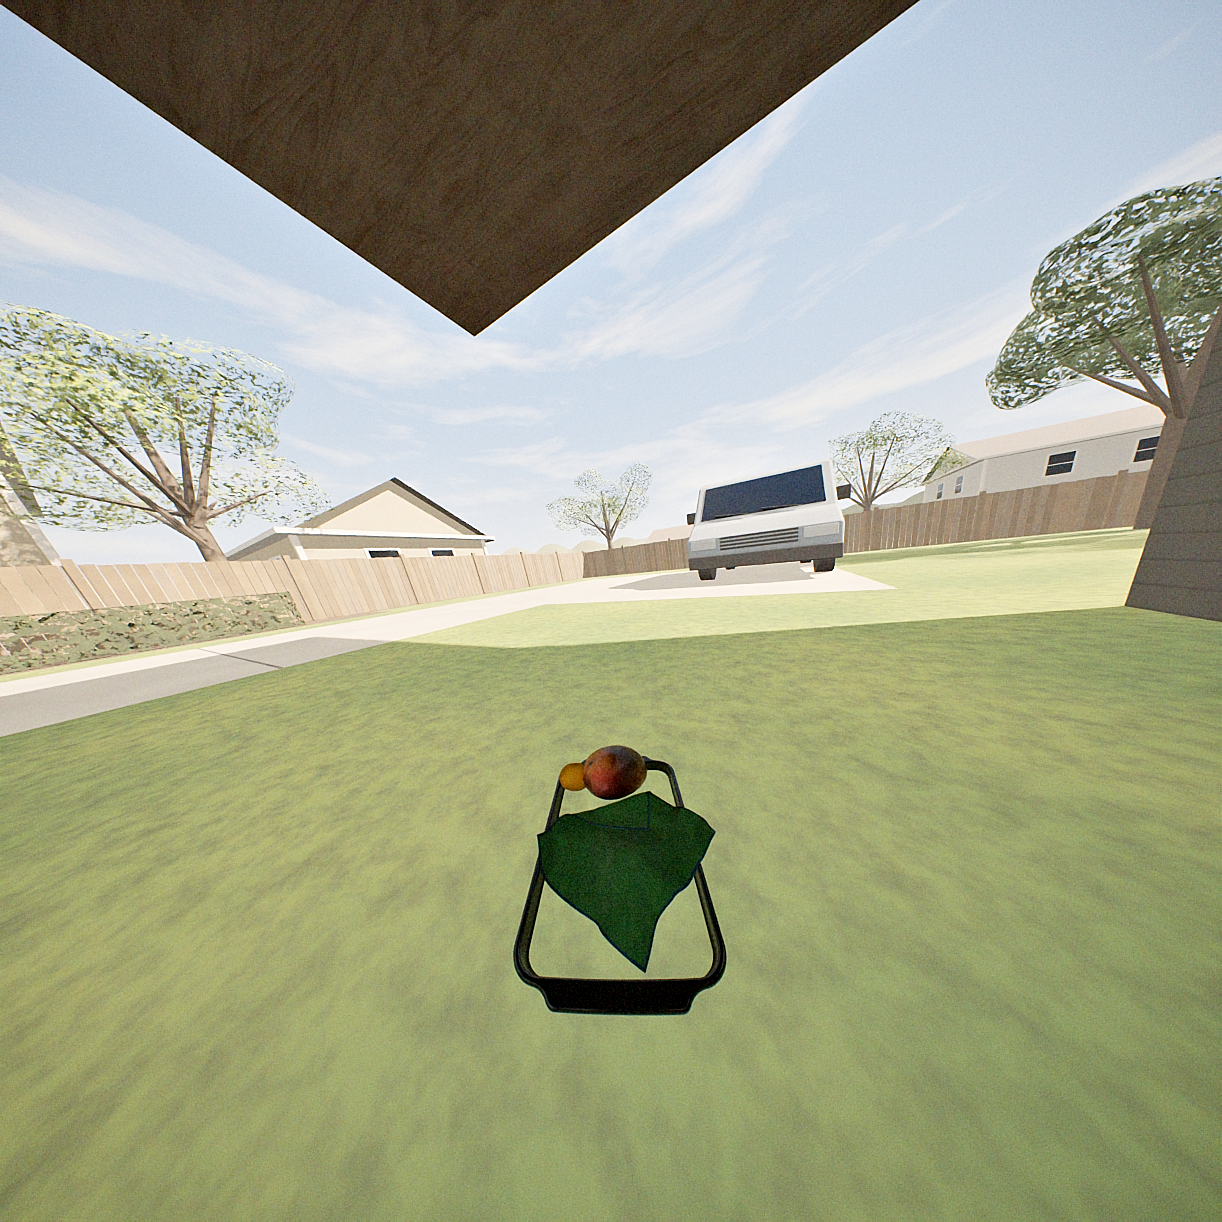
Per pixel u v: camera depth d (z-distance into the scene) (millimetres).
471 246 1922
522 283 2202
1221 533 1158
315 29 1131
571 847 520
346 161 1484
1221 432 1154
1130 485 7815
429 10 1119
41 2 1027
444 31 1165
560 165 1586
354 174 1533
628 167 1625
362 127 1382
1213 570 1180
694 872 440
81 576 4511
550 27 1182
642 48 1254
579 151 1541
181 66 1177
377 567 7900
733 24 1221
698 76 1343
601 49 1245
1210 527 1187
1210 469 1184
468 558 10250
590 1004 318
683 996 317
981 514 9164
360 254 1897
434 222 1773
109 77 1183
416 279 2089
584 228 1892
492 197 1687
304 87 1256
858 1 1201
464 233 1846
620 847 467
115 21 1074
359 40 1164
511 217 1791
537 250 1989
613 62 1281
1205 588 1203
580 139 1499
